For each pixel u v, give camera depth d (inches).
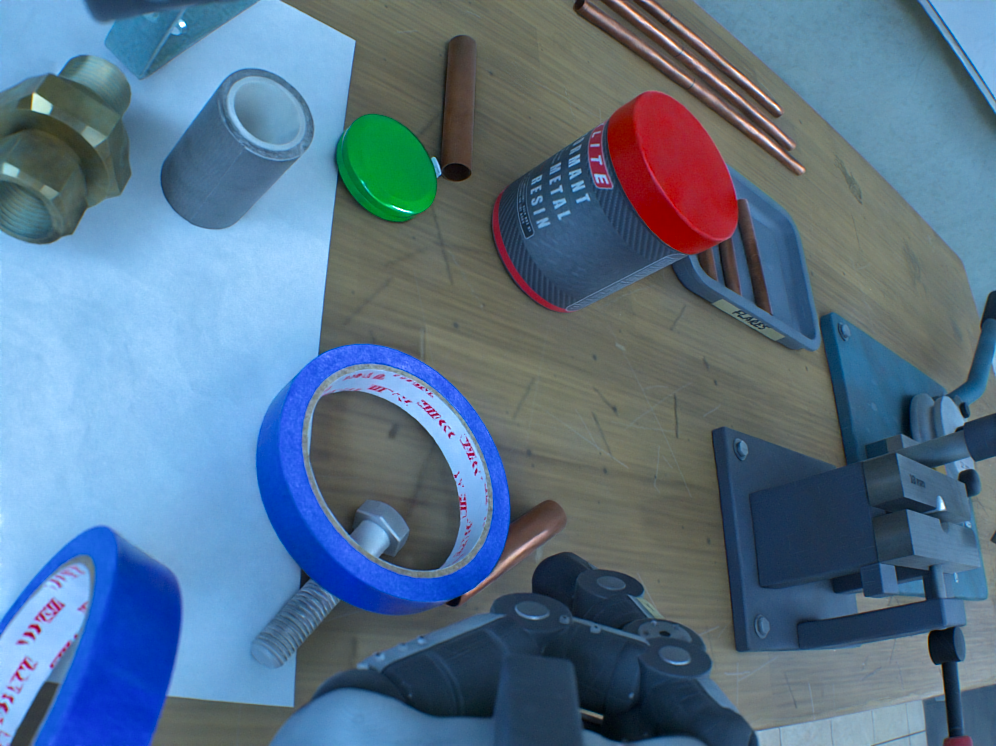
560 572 11.59
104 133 8.77
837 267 28.43
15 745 7.70
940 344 35.42
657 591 15.75
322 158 13.36
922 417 26.56
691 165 14.04
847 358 25.03
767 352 22.17
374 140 13.54
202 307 11.01
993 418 17.68
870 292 30.23
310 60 13.88
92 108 8.74
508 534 12.97
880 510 16.27
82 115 8.63
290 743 6.30
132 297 10.33
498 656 8.03
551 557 11.96
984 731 117.00
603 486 15.63
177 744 8.94
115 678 5.35
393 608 10.51
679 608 16.05
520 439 14.52
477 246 15.38
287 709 10.04
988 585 30.72
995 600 30.93
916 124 34.34
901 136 35.21
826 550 16.50
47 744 4.82
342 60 14.43
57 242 9.80
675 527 16.78
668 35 23.88
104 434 9.53
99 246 10.20
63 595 7.48
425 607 10.76
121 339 10.05
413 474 12.69
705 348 19.88
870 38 29.54
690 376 18.99
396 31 15.86
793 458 20.48
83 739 4.99
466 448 12.57
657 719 7.68
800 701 18.10
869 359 26.47
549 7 20.39
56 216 8.66
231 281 11.46
